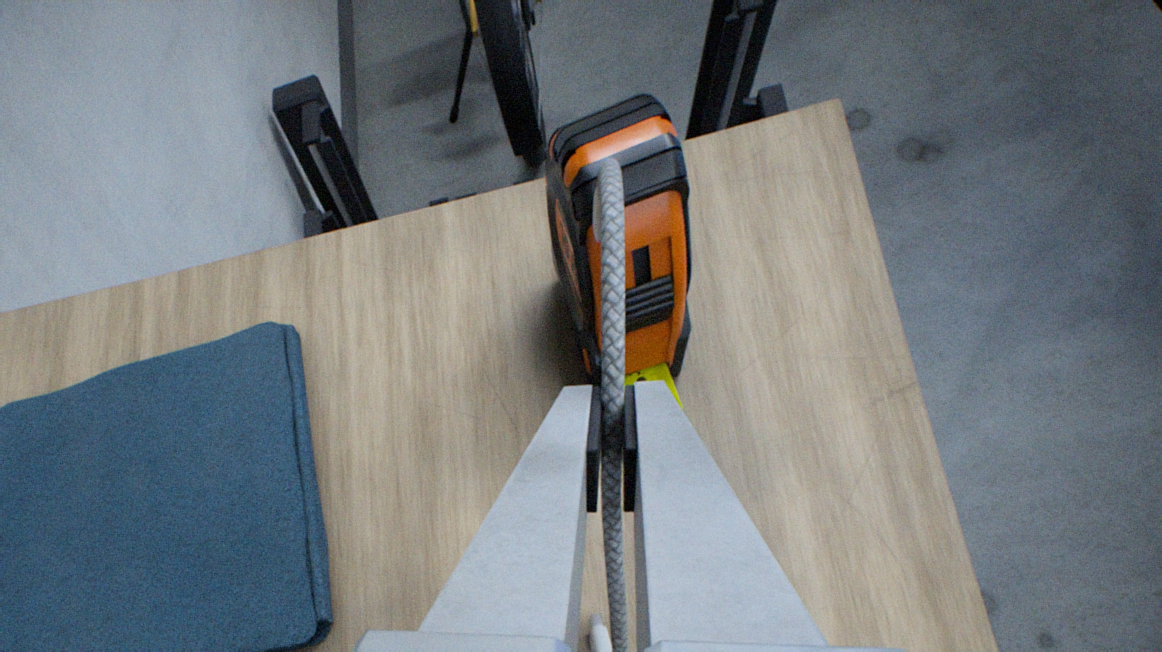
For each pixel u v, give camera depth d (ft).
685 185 0.754
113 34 2.142
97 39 2.055
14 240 1.616
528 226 1.123
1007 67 4.112
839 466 0.899
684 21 4.796
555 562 0.258
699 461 0.318
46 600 1.118
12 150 1.651
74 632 1.087
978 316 3.775
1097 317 3.624
